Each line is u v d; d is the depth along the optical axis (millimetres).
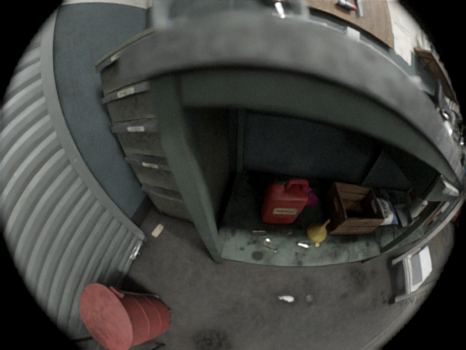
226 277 591
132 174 729
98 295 154
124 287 435
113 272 426
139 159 494
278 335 279
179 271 601
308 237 570
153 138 434
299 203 520
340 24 250
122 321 120
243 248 559
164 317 301
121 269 494
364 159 700
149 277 537
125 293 262
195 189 208
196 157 188
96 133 433
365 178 718
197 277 583
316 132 713
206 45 68
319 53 54
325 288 449
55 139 198
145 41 65
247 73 94
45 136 149
